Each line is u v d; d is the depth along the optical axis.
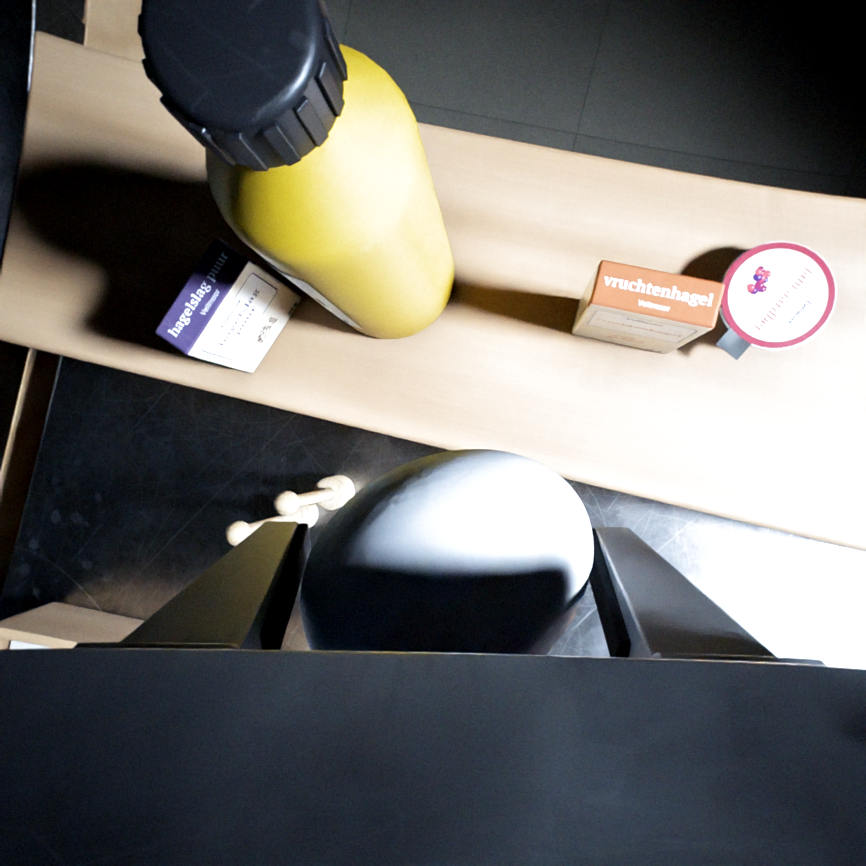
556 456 0.331
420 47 1.332
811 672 0.067
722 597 0.404
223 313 0.282
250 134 0.145
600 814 0.054
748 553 0.402
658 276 0.256
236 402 0.438
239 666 0.067
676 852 0.052
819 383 0.317
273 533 0.125
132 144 0.355
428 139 0.338
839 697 0.064
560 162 0.331
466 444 0.336
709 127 1.271
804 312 0.300
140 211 0.355
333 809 0.054
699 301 0.254
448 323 0.337
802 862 0.052
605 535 0.125
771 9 1.262
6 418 0.490
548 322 0.331
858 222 0.316
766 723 0.061
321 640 0.111
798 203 0.319
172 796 0.055
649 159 1.283
